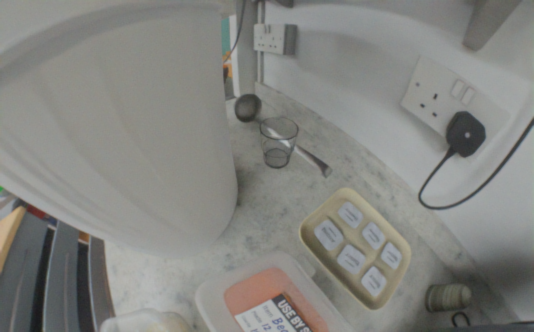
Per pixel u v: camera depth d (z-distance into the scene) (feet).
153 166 0.236
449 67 0.275
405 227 0.675
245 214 0.787
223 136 0.507
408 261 0.468
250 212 0.797
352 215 0.730
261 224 0.751
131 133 0.171
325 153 1.143
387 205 0.809
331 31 0.721
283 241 0.688
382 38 0.497
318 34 0.810
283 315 0.293
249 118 1.437
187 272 0.521
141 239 0.287
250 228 0.732
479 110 0.182
